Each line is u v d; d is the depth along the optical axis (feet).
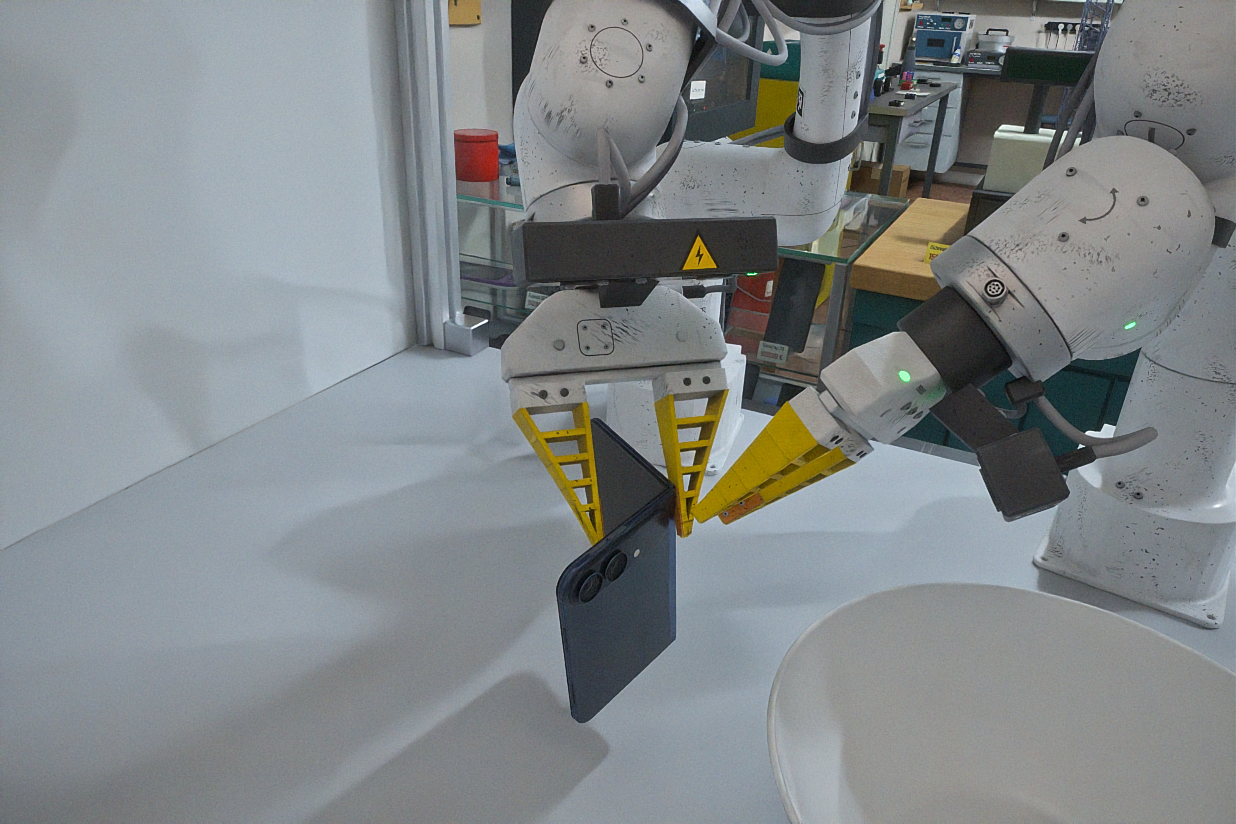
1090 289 1.223
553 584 2.116
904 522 2.422
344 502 2.407
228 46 2.399
